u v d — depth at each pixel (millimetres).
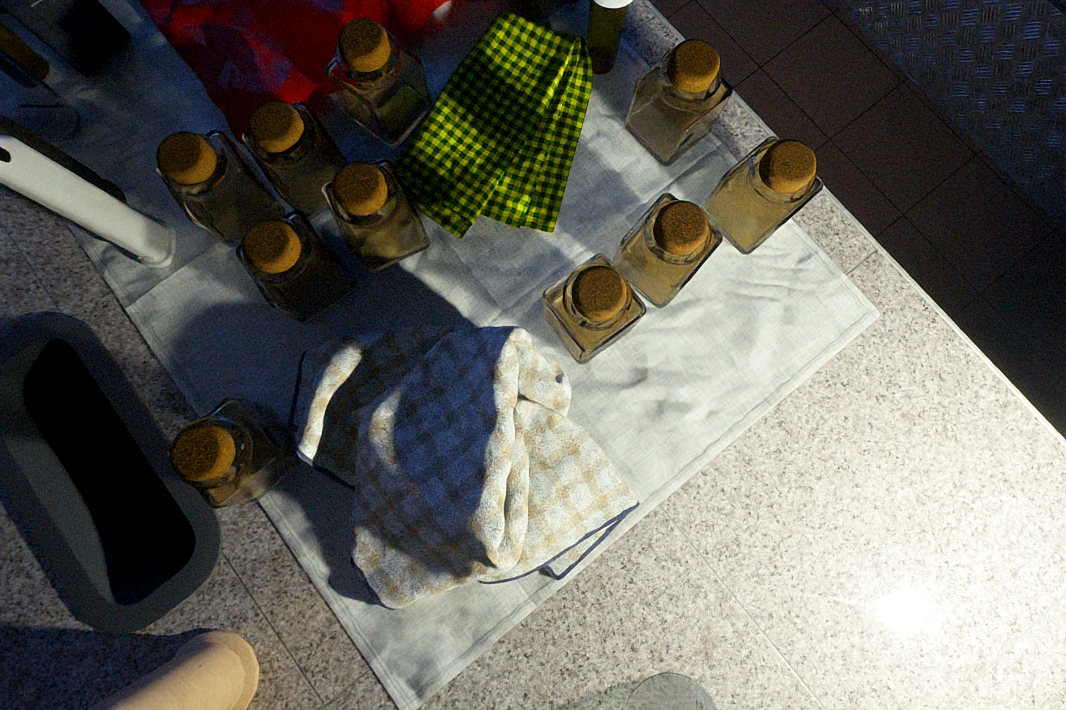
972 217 1368
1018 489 394
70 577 380
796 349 410
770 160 348
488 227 426
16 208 429
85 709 369
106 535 417
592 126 441
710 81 363
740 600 381
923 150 1398
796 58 1443
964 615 380
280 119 352
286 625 378
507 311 413
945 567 385
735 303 416
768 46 1448
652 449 398
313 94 445
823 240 426
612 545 387
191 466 314
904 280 421
